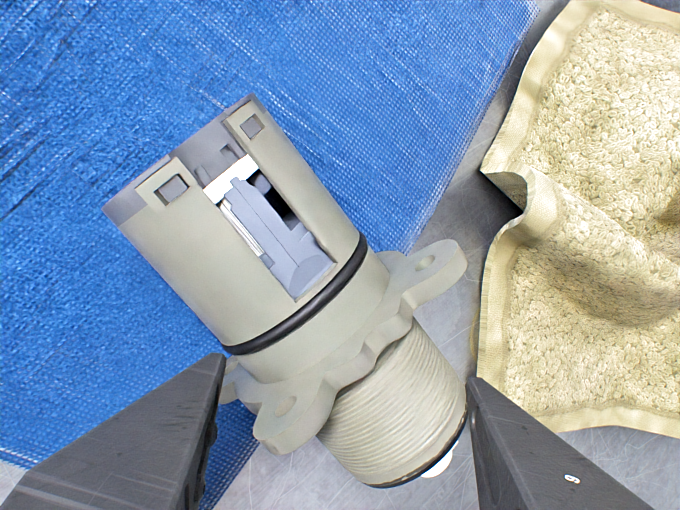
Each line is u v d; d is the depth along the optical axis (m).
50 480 0.096
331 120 0.189
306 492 0.193
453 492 0.222
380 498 0.207
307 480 0.193
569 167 0.220
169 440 0.110
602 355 0.250
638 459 0.273
